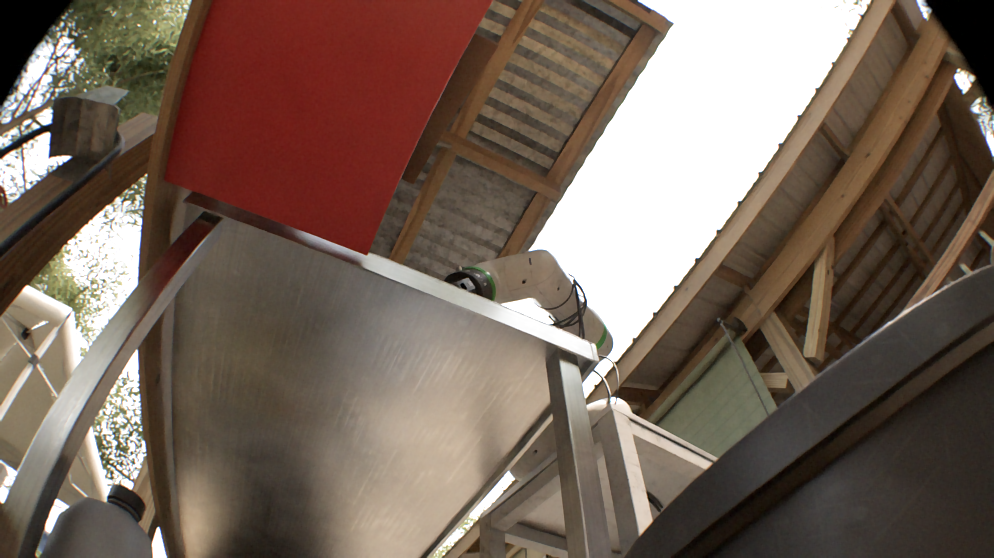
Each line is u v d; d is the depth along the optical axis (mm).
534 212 1927
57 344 2327
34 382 2850
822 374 116
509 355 773
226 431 885
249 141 497
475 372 794
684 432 2984
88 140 534
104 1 4763
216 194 536
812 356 2295
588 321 1307
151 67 7629
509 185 1892
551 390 729
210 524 1129
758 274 3194
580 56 1557
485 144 1796
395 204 1959
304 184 539
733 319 2802
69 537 277
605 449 780
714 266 2768
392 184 546
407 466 943
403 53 449
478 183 1896
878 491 94
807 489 113
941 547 72
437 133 635
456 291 718
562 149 1773
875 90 2205
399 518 1063
